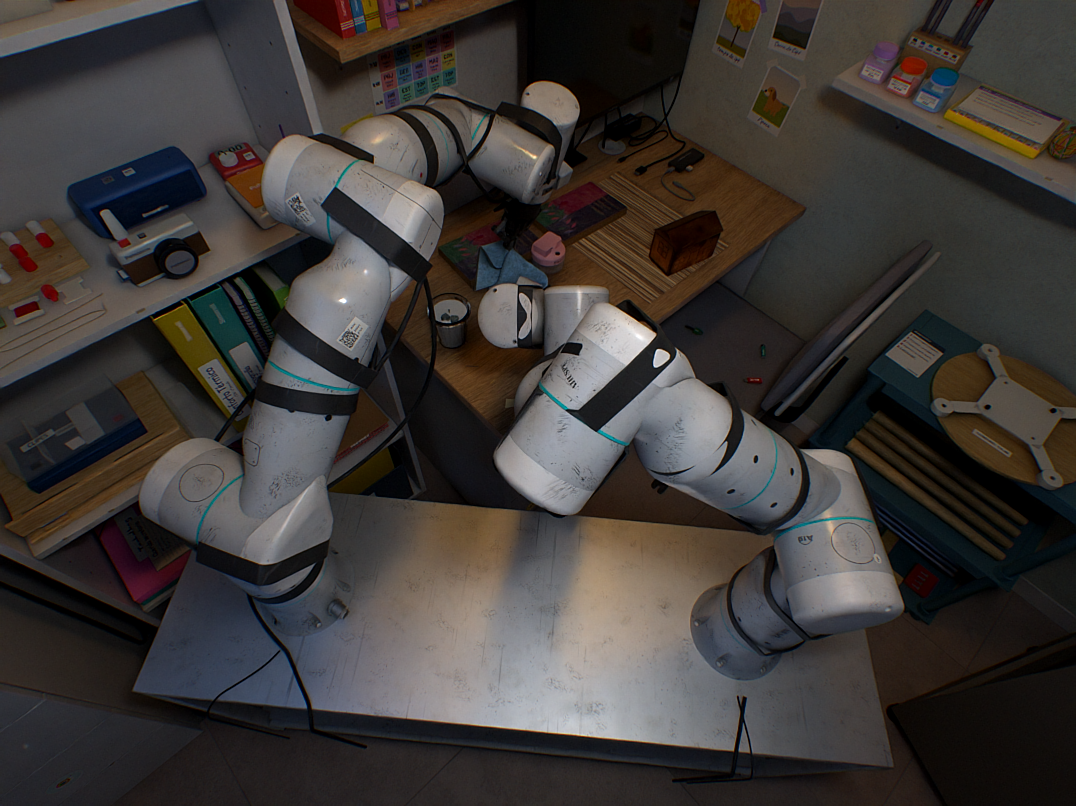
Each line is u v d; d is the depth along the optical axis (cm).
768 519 63.3
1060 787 108.1
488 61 129.5
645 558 108.3
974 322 142.1
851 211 149.4
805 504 63.5
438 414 152.7
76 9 59.0
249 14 75.9
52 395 107.6
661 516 186.0
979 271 135.0
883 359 135.7
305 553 70.0
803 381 128.1
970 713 124.3
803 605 66.6
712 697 95.8
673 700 95.4
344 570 102.4
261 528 64.9
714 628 94.9
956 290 141.1
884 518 179.3
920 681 161.9
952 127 106.0
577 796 144.4
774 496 60.3
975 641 168.4
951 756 132.6
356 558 106.3
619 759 137.6
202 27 87.5
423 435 179.0
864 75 113.8
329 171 61.6
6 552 91.5
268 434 63.7
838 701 96.2
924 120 107.2
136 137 90.7
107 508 101.3
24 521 94.0
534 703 94.4
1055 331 130.3
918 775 149.5
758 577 78.7
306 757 146.8
